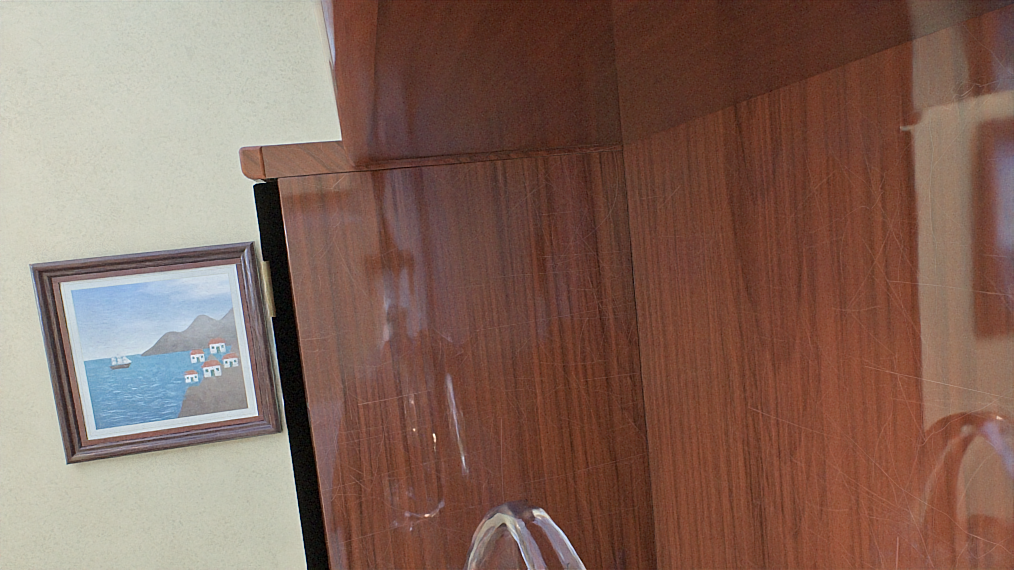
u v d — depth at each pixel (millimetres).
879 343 322
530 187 582
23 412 1369
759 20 225
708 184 461
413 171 558
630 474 627
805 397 384
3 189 1327
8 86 1313
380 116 331
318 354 552
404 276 563
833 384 359
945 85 270
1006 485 265
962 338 276
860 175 321
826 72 335
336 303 552
